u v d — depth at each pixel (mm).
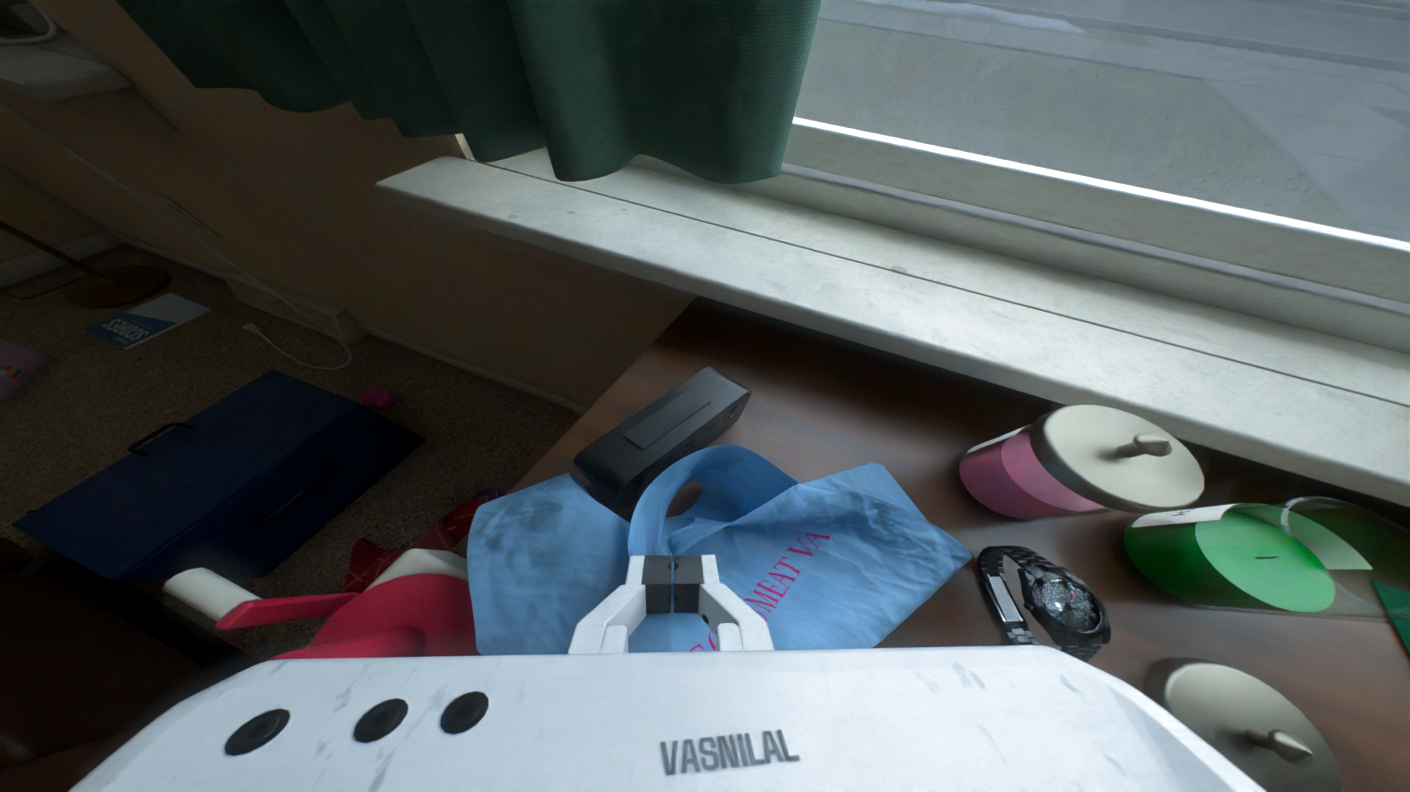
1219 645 245
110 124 641
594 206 362
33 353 1042
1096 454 218
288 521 768
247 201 702
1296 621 255
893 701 77
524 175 389
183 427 715
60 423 960
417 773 64
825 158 340
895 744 70
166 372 1064
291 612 181
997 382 284
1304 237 268
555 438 1011
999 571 258
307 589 780
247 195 680
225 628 156
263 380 785
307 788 62
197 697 76
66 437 939
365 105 286
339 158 486
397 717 73
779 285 308
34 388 1013
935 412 340
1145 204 285
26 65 481
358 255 725
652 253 324
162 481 655
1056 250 332
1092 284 332
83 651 588
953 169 311
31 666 529
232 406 746
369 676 81
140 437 950
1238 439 249
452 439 993
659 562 130
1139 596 259
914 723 73
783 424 324
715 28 195
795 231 355
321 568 804
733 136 236
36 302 1186
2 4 515
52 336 1114
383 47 233
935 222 349
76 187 1036
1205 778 63
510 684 79
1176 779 64
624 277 478
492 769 65
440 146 402
